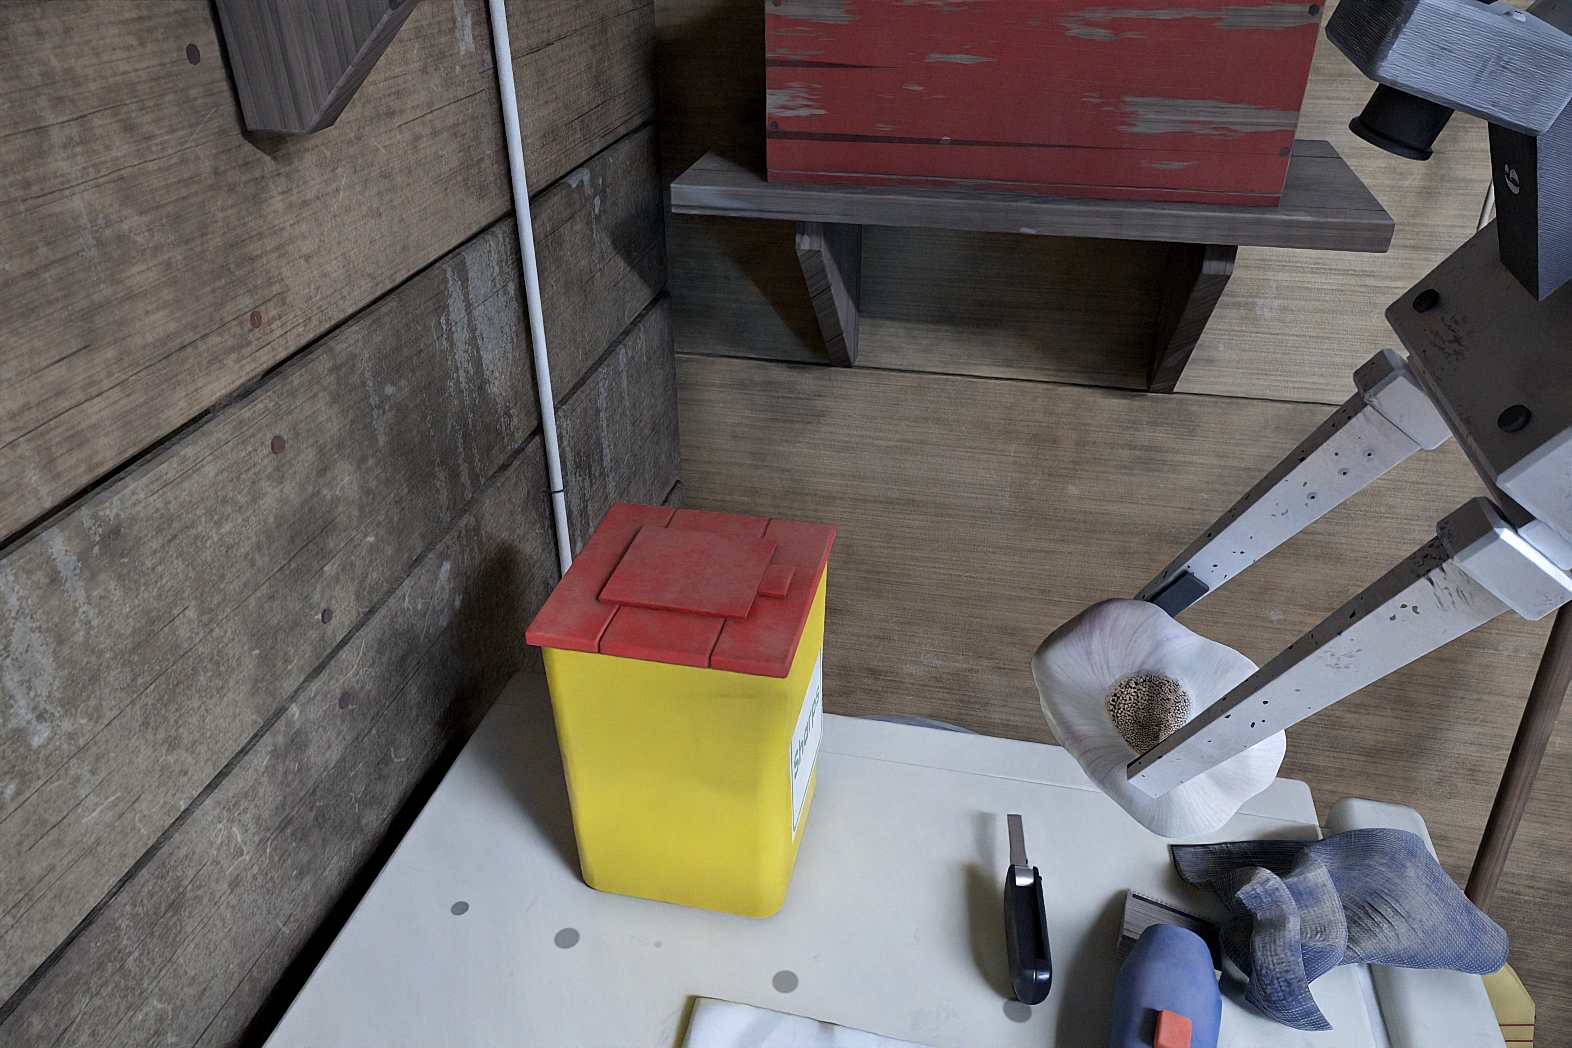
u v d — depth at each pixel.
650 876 0.596
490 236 0.760
